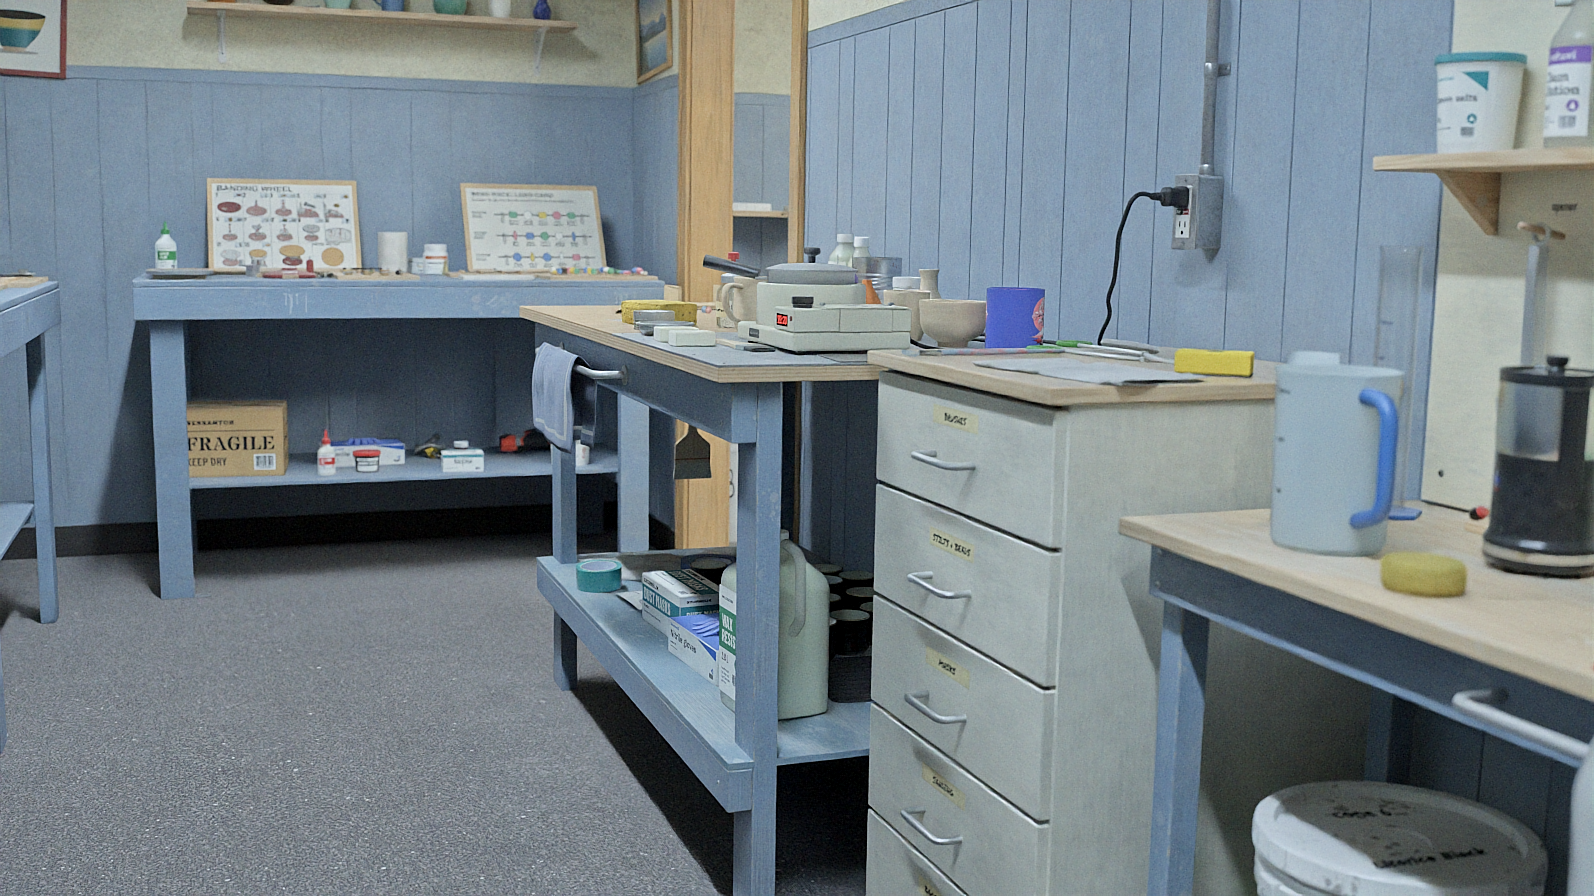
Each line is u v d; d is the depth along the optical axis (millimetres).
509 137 5145
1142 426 1733
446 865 2571
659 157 4975
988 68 2830
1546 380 1384
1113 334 2463
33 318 3486
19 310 3255
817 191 3665
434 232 5103
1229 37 2149
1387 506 1427
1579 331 1582
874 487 3401
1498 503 1436
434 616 4200
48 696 3421
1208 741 1827
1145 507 1749
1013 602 1800
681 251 4712
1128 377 1715
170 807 2792
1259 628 1507
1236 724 1838
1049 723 1750
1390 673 1335
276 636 3964
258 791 2883
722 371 2106
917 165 3134
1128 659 1770
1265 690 1846
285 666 3699
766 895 2275
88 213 4728
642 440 4746
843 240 3289
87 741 3133
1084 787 1774
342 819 2758
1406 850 1559
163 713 3325
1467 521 1692
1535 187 1630
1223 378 1819
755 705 2225
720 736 2341
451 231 5125
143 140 4754
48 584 4024
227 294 4232
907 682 2093
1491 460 1703
